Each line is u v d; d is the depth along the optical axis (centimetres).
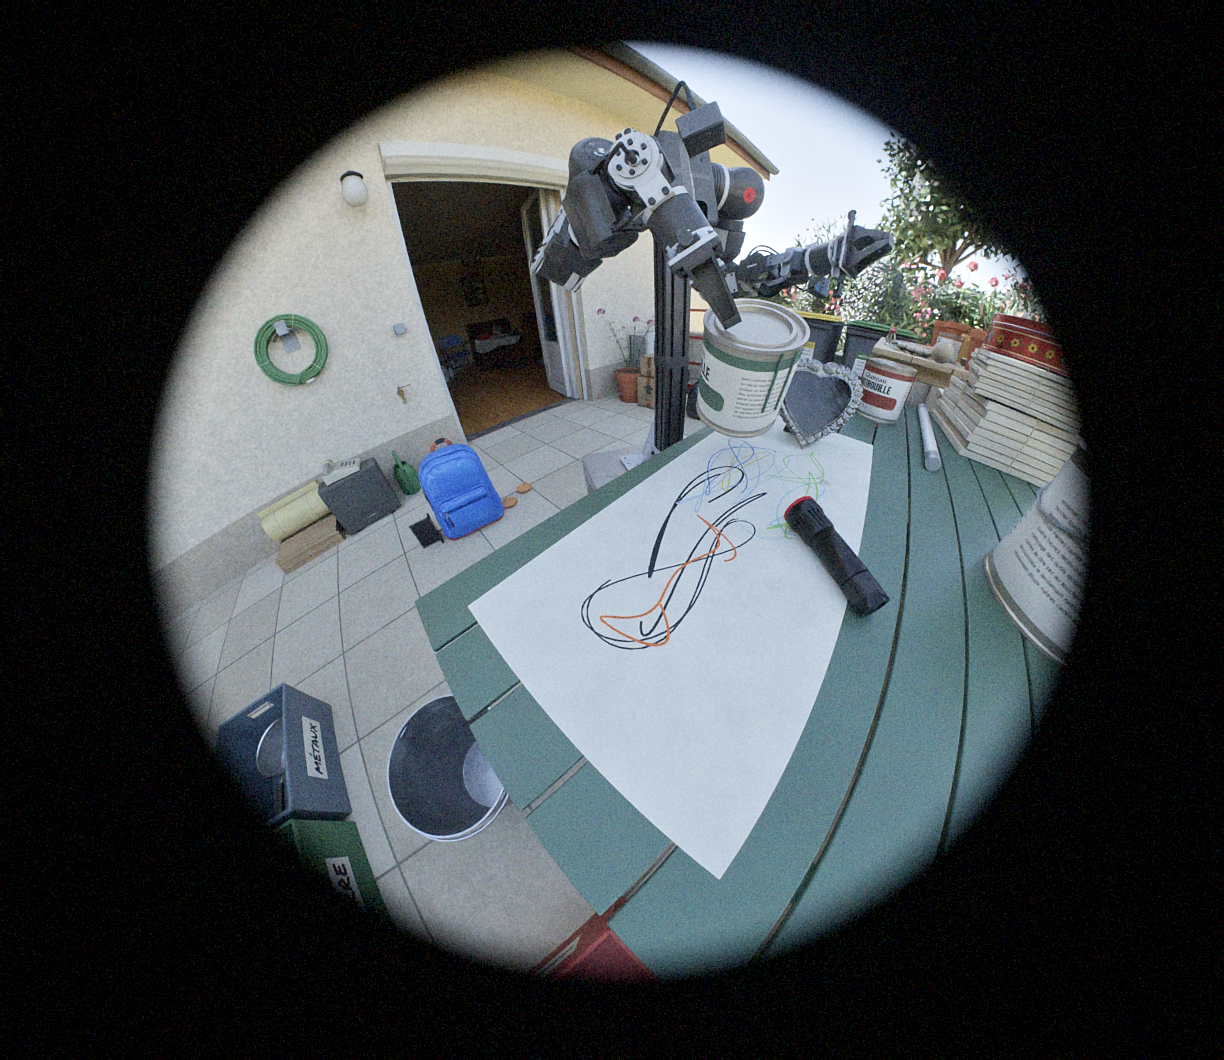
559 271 36.0
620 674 17.7
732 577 23.2
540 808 11.6
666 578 23.7
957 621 16.4
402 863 38.9
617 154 17.1
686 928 6.9
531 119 112.1
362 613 99.3
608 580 24.0
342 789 48.4
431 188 178.9
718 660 17.9
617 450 94.8
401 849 41.5
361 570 119.0
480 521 132.1
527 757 13.8
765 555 24.8
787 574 22.9
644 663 18.2
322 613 98.1
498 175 126.7
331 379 125.1
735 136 163.9
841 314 280.0
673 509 30.8
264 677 71.2
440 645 19.6
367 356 134.6
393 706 71.4
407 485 165.6
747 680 16.6
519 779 12.8
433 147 91.3
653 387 240.6
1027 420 26.8
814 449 40.1
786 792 11.2
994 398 30.1
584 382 275.8
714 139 16.1
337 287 104.6
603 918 30.2
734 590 22.2
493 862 42.6
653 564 25.0
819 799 10.5
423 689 76.9
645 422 231.3
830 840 8.9
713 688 16.5
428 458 111.3
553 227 30.0
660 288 50.6
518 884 39.3
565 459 189.4
